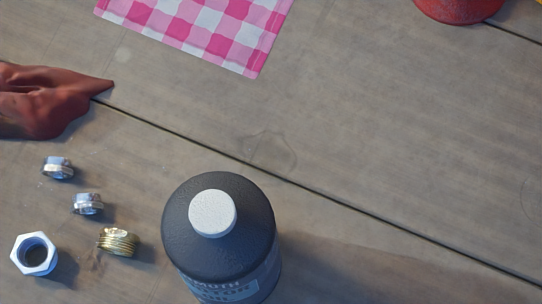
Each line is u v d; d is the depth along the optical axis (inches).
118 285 40.32
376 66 42.22
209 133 41.77
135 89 42.40
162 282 40.28
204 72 42.46
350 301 39.78
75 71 42.71
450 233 40.30
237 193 34.00
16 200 41.39
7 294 40.41
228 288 35.07
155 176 41.40
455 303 39.59
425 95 41.81
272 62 42.45
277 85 42.18
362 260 40.17
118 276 40.41
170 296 40.12
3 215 41.25
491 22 42.59
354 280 39.98
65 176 41.27
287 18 42.93
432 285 39.81
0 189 41.53
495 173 40.85
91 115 42.19
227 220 32.59
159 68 42.59
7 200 41.40
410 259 40.10
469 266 39.94
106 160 41.66
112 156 41.69
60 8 43.48
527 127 41.28
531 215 40.35
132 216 41.01
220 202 32.75
